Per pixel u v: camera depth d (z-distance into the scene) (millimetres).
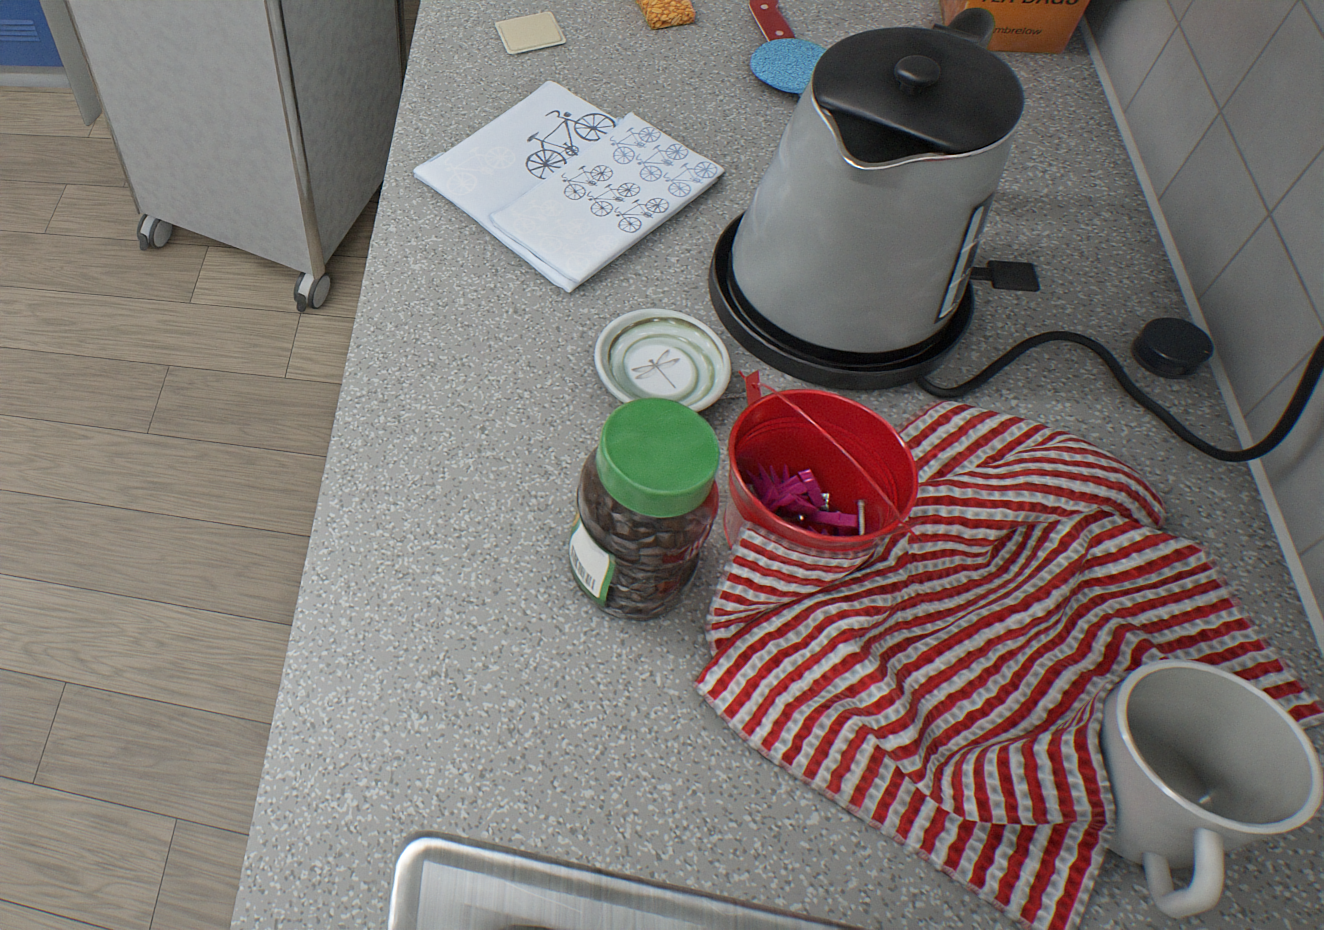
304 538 1756
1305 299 670
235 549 1765
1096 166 878
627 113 1009
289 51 1617
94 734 1611
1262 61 728
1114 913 569
